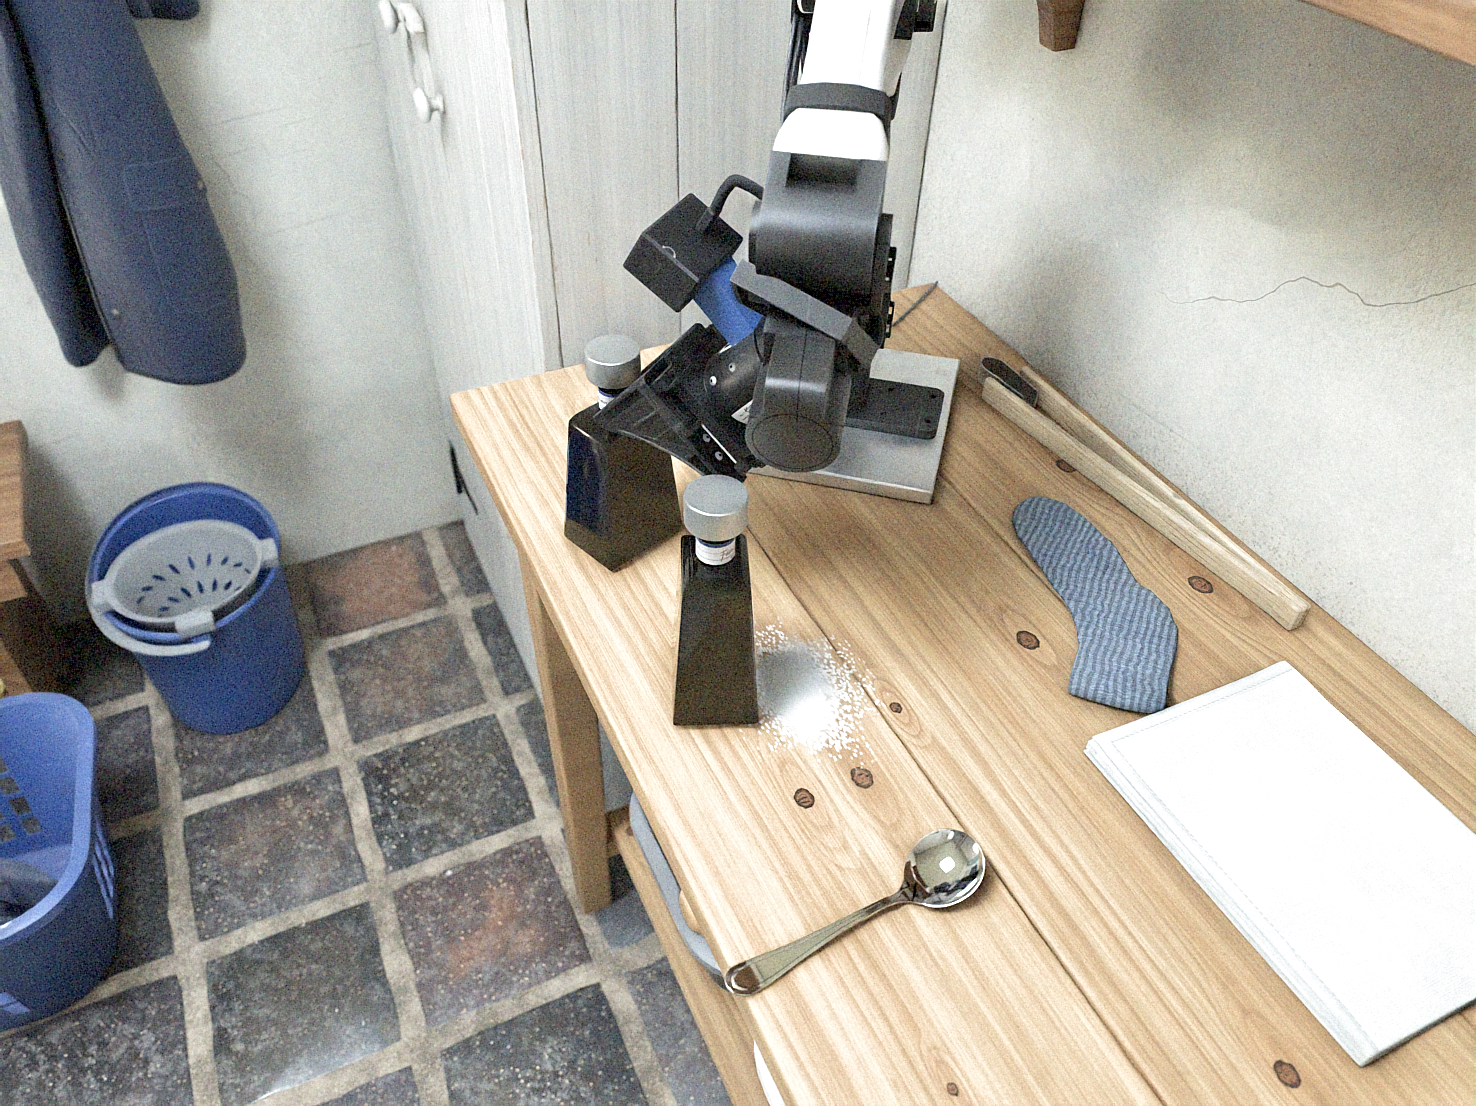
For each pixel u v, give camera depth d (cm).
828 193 62.5
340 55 162.2
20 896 152.3
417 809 174.0
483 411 105.0
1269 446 88.7
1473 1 47.6
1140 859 71.0
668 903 127.8
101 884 163.3
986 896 68.9
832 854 70.8
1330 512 85.2
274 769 179.1
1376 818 72.5
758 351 71.2
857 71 64.4
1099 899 68.8
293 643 187.8
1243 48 81.0
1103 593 87.7
